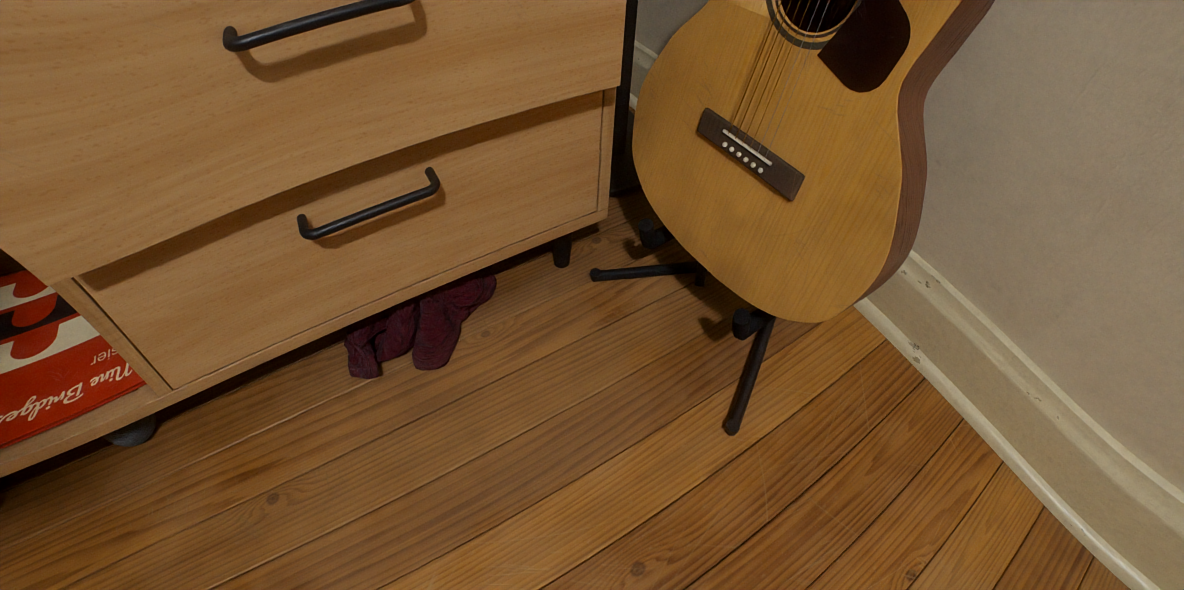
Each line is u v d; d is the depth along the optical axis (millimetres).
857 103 448
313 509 533
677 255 839
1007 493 580
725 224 602
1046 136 476
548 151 596
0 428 421
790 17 571
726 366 702
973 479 595
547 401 652
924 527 554
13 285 546
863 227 471
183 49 293
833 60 456
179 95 308
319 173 416
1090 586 497
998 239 570
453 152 524
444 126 462
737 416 634
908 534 549
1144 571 489
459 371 672
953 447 627
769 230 556
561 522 552
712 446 623
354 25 358
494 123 531
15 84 252
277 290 495
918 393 684
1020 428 589
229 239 430
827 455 618
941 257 655
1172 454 450
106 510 493
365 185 487
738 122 558
